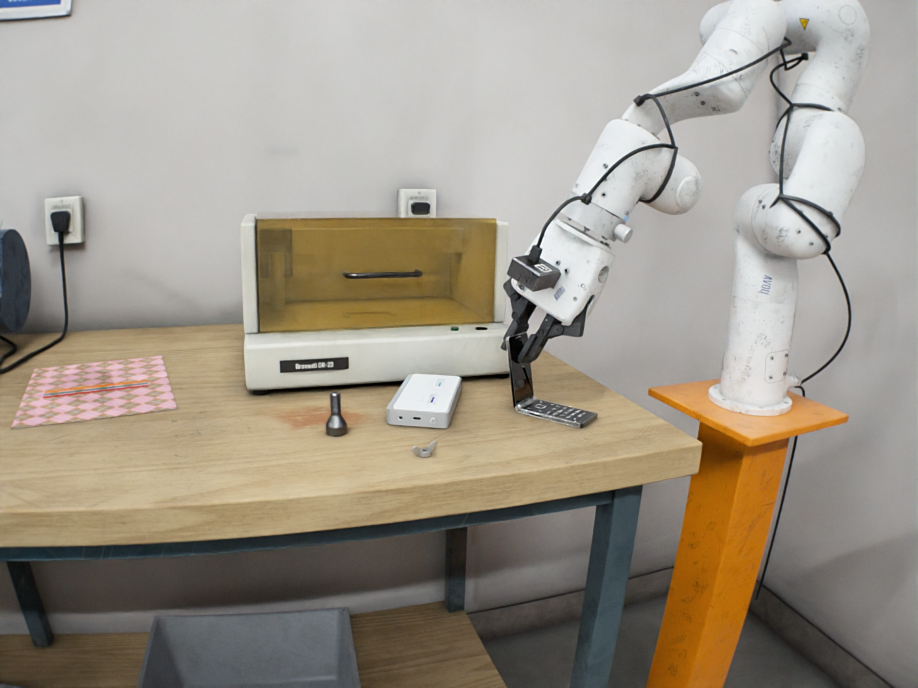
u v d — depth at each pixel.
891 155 1.171
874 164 1.222
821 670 1.354
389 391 0.829
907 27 1.067
